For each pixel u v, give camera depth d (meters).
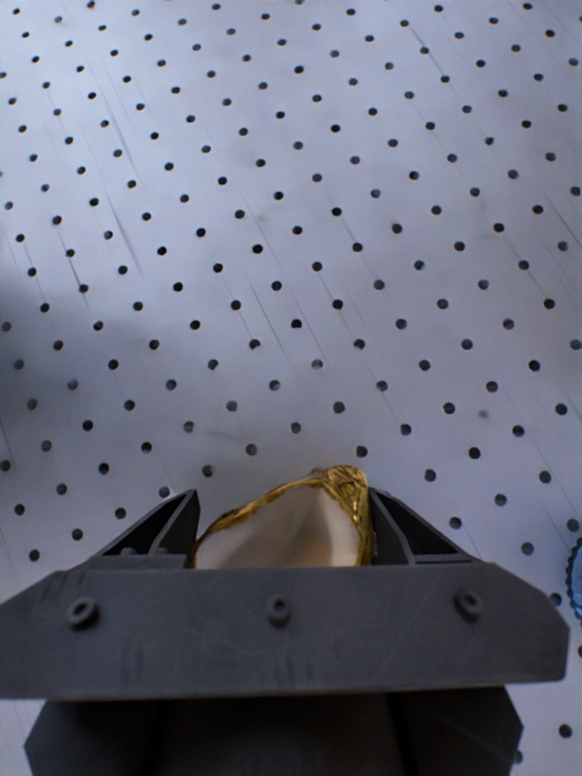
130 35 0.192
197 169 0.175
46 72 0.191
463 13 0.181
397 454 0.148
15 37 0.197
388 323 0.157
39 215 0.176
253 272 0.164
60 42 0.194
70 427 0.158
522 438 0.146
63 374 0.162
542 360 0.150
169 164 0.178
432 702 0.068
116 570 0.063
